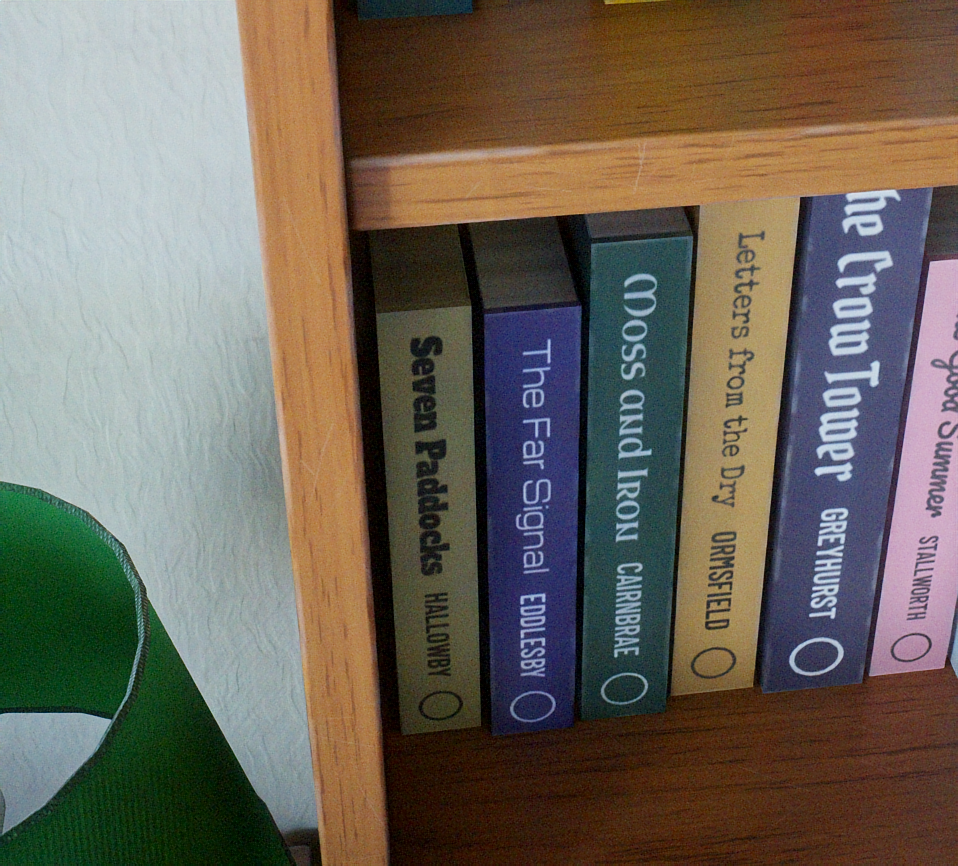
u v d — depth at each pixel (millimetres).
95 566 639
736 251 496
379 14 420
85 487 801
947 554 572
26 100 693
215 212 733
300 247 366
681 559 558
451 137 375
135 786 537
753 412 529
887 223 494
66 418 779
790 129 378
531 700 571
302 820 943
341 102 389
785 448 537
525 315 488
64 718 877
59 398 772
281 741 908
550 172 374
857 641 585
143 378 773
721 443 534
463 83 394
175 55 692
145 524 818
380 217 375
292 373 383
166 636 600
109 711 738
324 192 360
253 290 756
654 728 580
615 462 524
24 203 718
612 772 565
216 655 869
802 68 400
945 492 557
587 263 491
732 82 395
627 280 489
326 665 432
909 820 550
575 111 384
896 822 549
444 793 558
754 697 591
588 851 540
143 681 550
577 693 588
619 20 420
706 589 567
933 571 576
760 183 384
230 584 845
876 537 560
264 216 361
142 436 790
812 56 405
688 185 381
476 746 574
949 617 589
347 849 470
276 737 906
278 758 914
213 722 630
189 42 690
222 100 705
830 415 530
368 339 746
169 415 786
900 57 405
